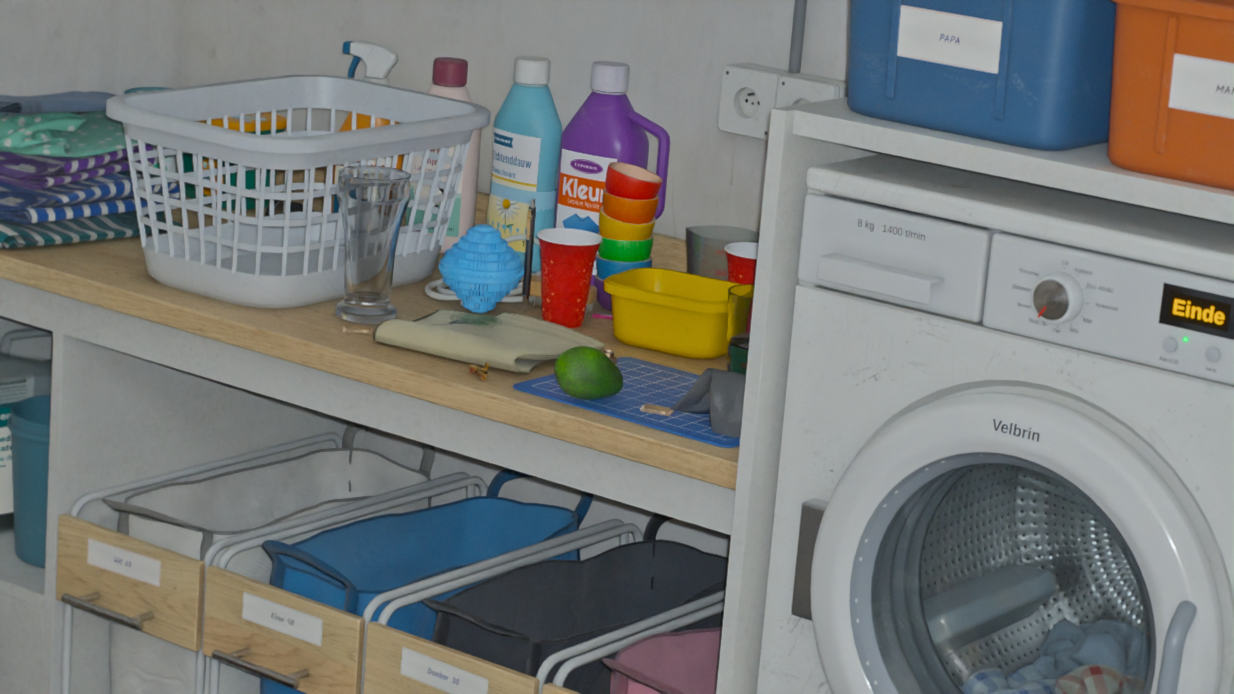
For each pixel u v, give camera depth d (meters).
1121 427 2.838
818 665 3.083
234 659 3.554
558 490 4.067
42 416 3.996
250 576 3.756
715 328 3.474
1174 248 2.762
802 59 3.722
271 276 3.535
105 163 3.825
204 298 3.586
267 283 3.538
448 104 3.802
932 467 2.922
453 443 3.352
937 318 2.934
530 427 3.241
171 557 3.655
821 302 3.013
